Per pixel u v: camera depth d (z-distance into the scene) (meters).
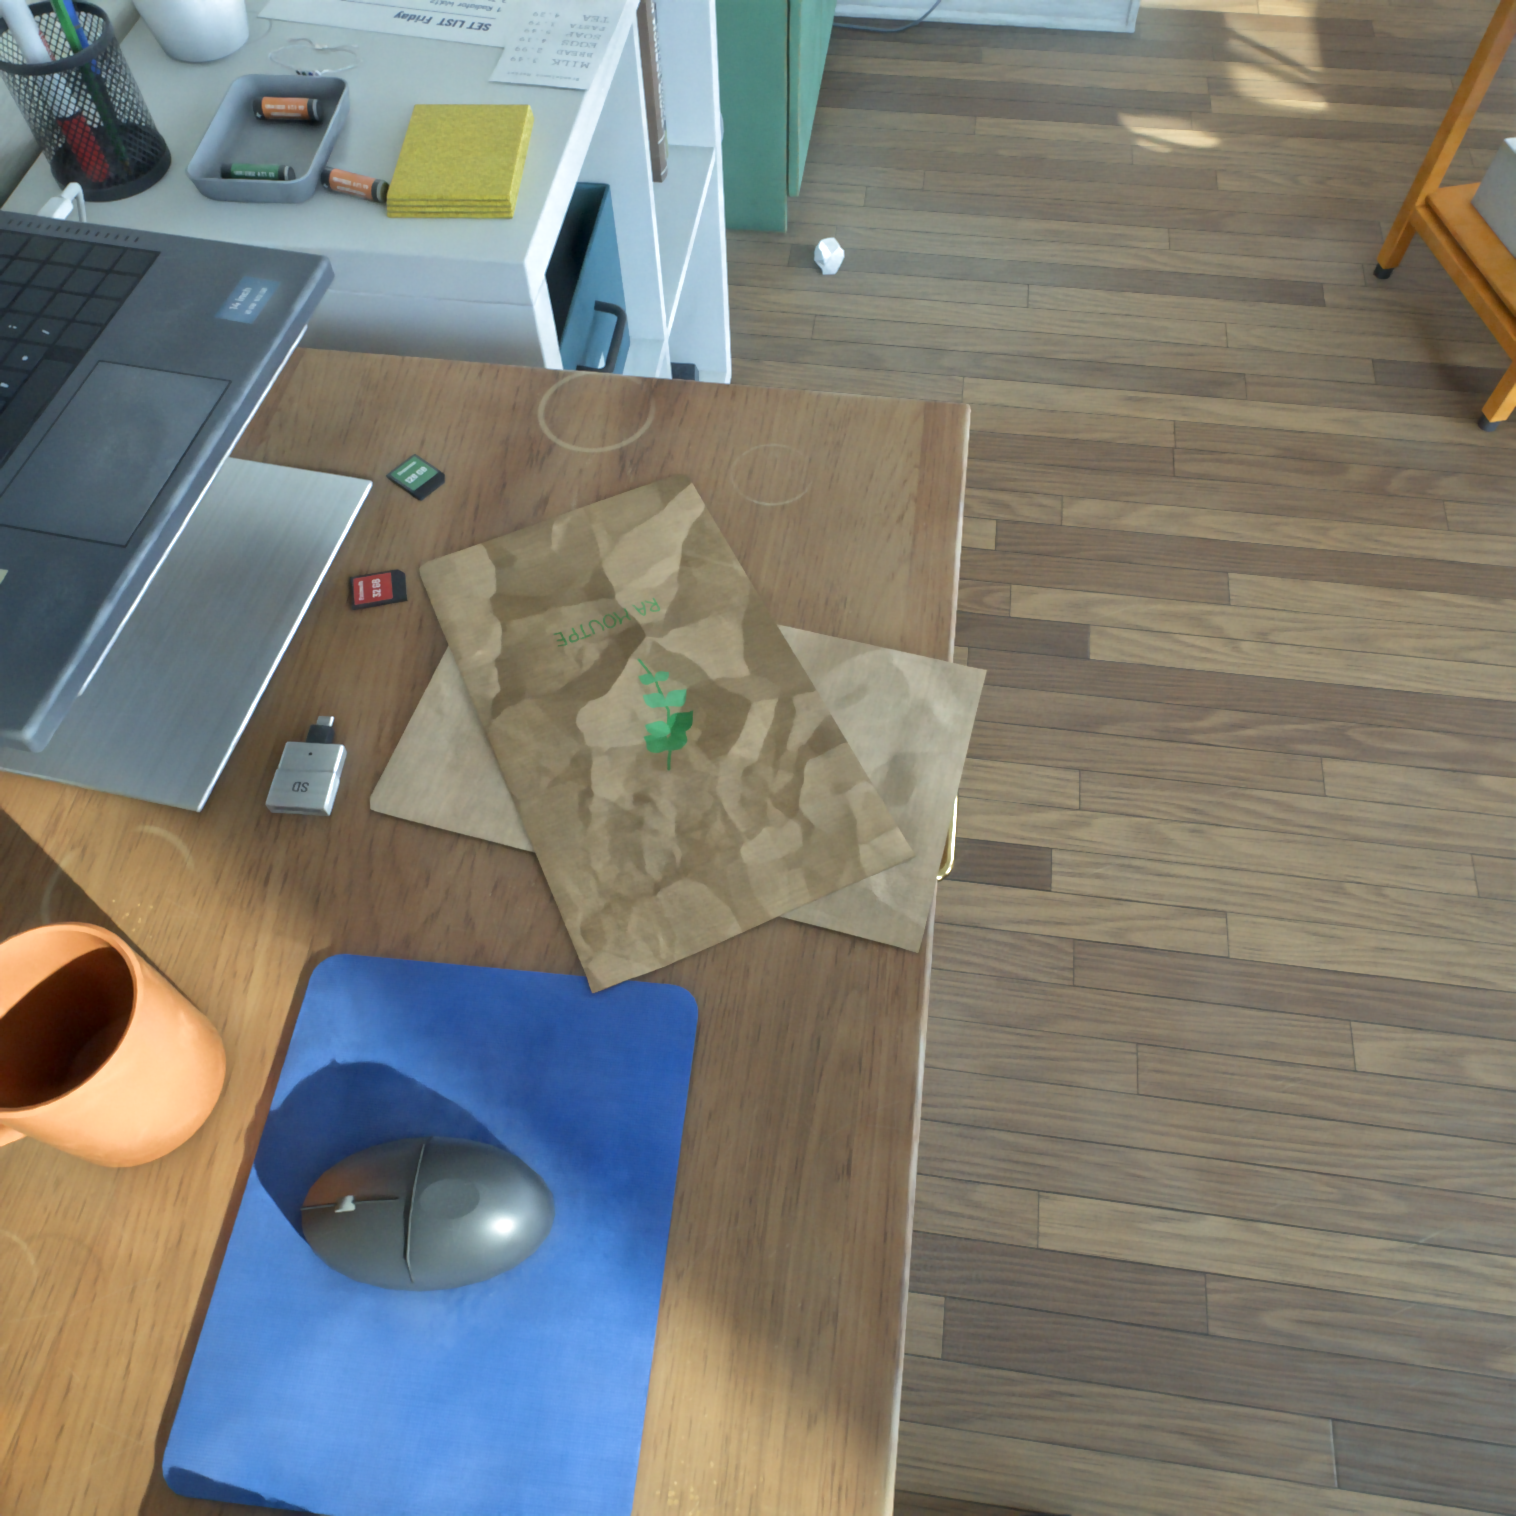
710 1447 0.491
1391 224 2.041
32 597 0.545
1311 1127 1.284
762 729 0.662
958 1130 1.289
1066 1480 1.125
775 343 1.918
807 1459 0.488
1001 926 1.407
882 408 0.791
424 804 0.643
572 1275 0.521
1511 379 1.717
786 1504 0.481
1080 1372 1.170
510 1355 0.506
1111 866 1.443
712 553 0.728
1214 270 1.989
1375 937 1.392
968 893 1.429
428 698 0.678
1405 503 1.725
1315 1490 1.117
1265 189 2.095
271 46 0.976
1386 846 1.451
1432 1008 1.348
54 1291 0.526
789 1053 0.573
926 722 0.665
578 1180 0.542
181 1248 0.534
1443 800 1.481
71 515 0.569
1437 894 1.418
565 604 0.709
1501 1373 1.163
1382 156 2.136
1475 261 1.766
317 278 0.657
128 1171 0.551
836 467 0.765
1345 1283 1.206
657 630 0.698
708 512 0.745
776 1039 0.577
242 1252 0.529
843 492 0.754
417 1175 0.508
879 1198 0.539
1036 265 2.003
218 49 0.958
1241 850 1.451
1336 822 1.468
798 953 0.599
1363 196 2.080
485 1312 0.515
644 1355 0.505
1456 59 2.284
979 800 1.492
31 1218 0.541
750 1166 0.547
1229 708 1.554
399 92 0.940
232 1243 0.531
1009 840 1.463
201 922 0.613
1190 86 2.255
